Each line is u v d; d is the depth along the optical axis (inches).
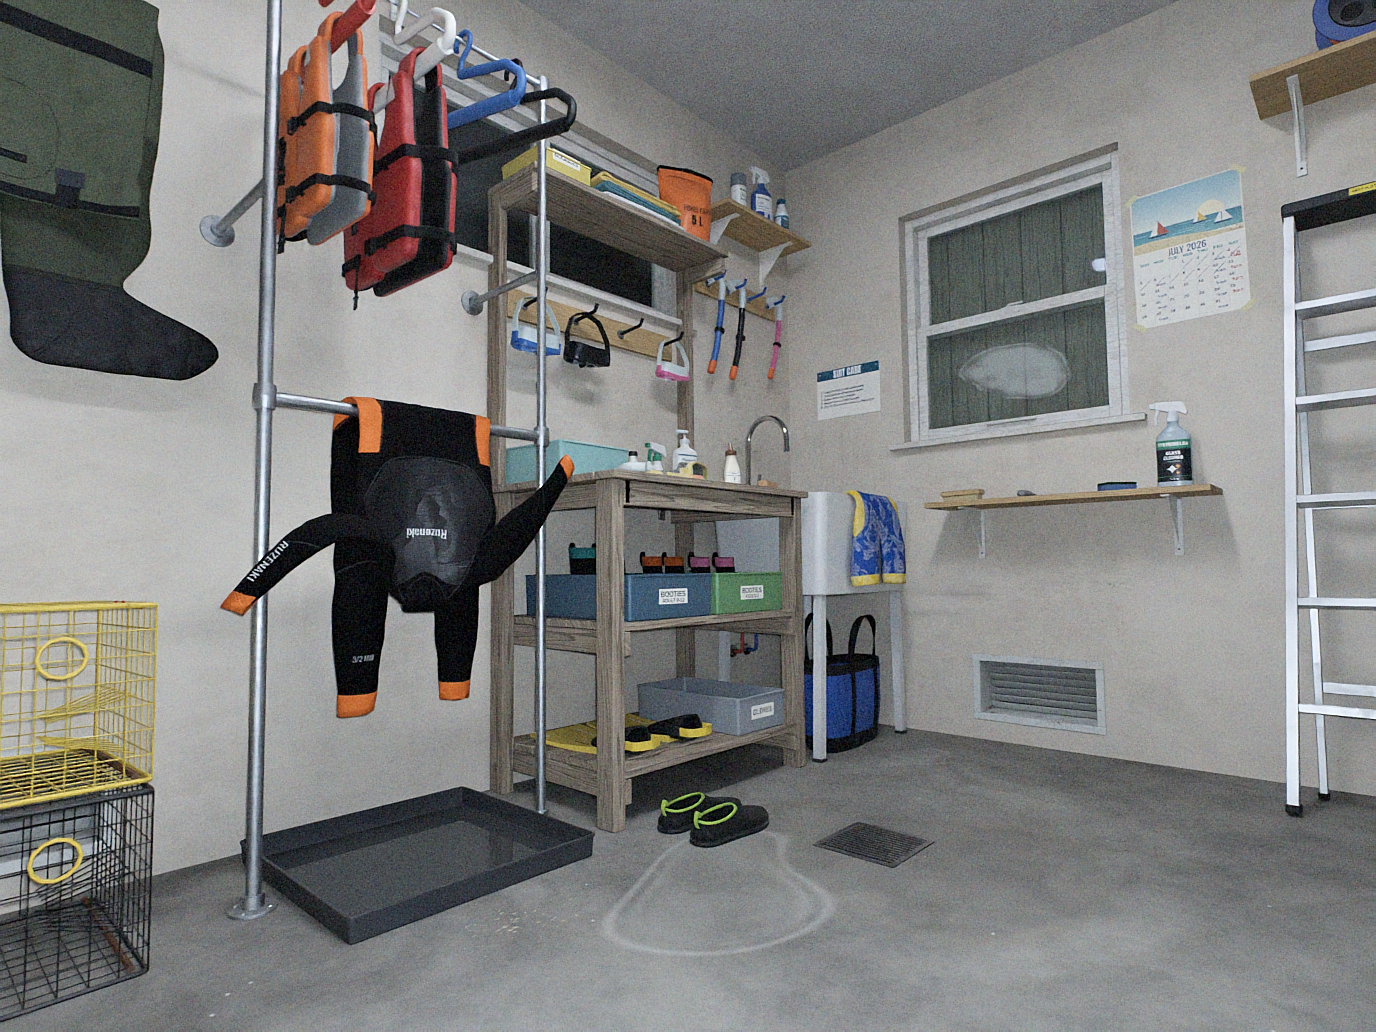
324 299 75.30
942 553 114.06
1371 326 82.23
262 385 57.79
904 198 120.52
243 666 68.43
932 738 109.44
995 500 100.39
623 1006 43.36
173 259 65.93
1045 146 106.12
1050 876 60.78
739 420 123.39
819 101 115.75
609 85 105.49
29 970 47.66
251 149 71.00
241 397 69.36
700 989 45.03
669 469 110.68
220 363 68.23
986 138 111.88
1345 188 84.12
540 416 77.23
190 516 65.95
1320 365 85.01
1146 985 44.98
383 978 46.59
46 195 56.53
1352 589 82.47
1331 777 83.06
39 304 57.00
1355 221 83.45
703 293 117.47
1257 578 88.13
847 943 50.33
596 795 75.75
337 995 44.78
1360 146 83.40
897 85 112.08
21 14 55.79
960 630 111.74
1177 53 95.63
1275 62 88.81
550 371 95.54
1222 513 90.65
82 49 58.26
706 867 63.30
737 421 122.99
